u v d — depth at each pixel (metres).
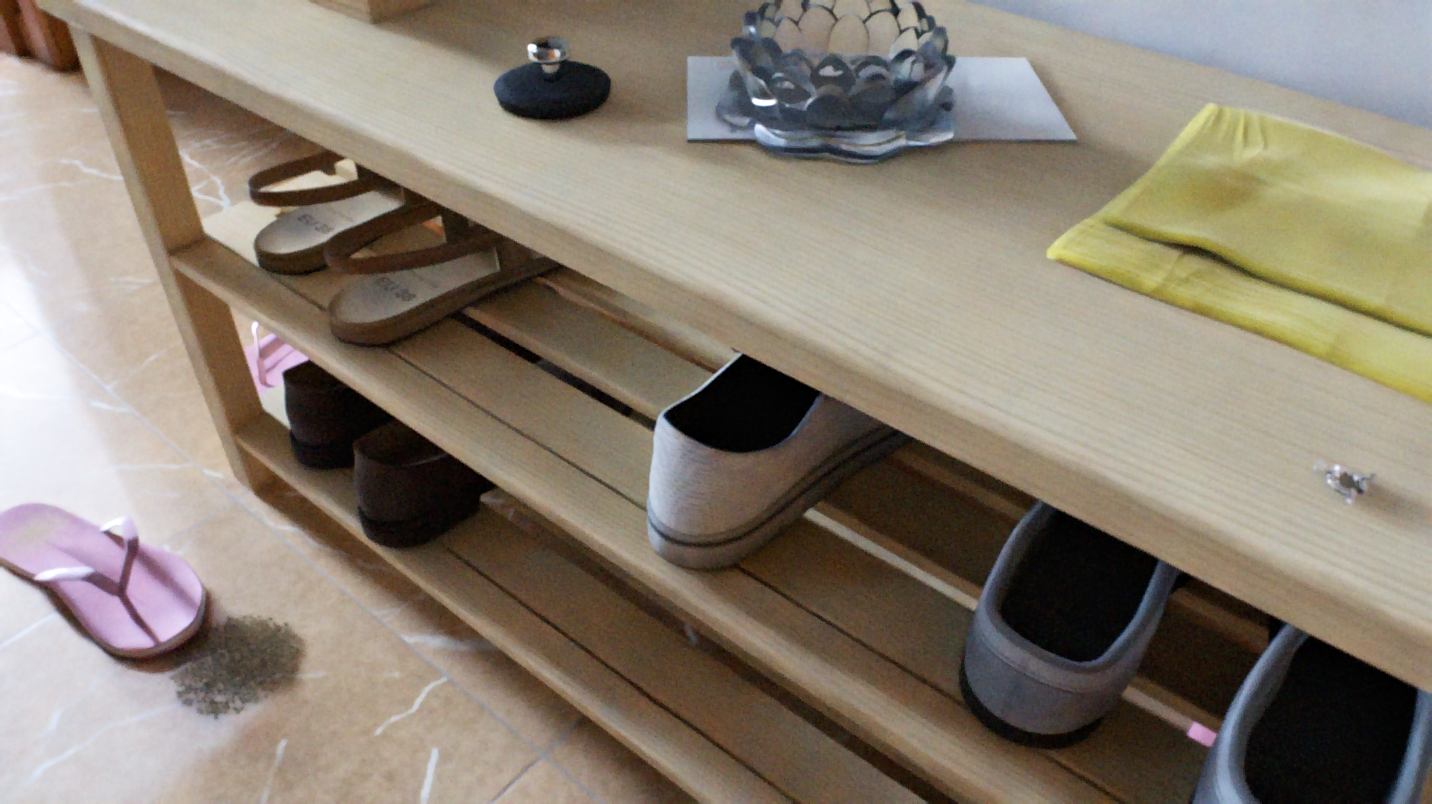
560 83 0.513
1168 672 0.510
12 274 1.237
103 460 0.990
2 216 1.343
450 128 0.498
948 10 0.626
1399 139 0.502
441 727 0.775
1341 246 0.413
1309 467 0.323
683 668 0.727
